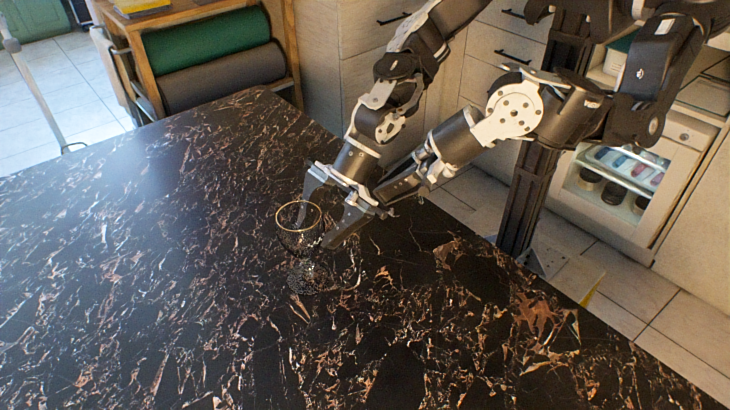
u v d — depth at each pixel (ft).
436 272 2.469
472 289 2.378
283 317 2.281
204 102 5.623
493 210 4.412
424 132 7.363
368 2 5.355
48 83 10.190
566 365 2.050
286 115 3.728
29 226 2.825
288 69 6.729
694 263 5.111
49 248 2.679
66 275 2.521
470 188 7.089
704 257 4.994
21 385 2.045
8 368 2.109
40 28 11.819
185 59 5.461
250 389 2.007
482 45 6.115
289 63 6.145
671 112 4.746
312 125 3.604
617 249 6.070
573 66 2.565
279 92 7.299
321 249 2.617
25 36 11.708
